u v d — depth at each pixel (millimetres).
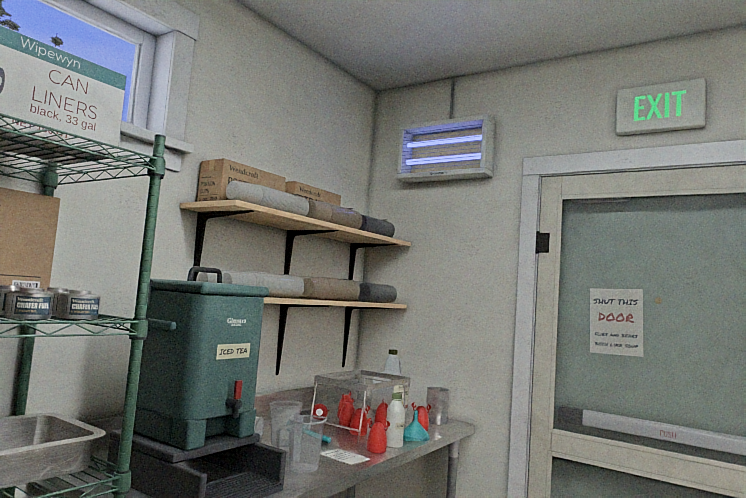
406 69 2694
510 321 2438
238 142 2178
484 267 2538
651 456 2067
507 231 2496
